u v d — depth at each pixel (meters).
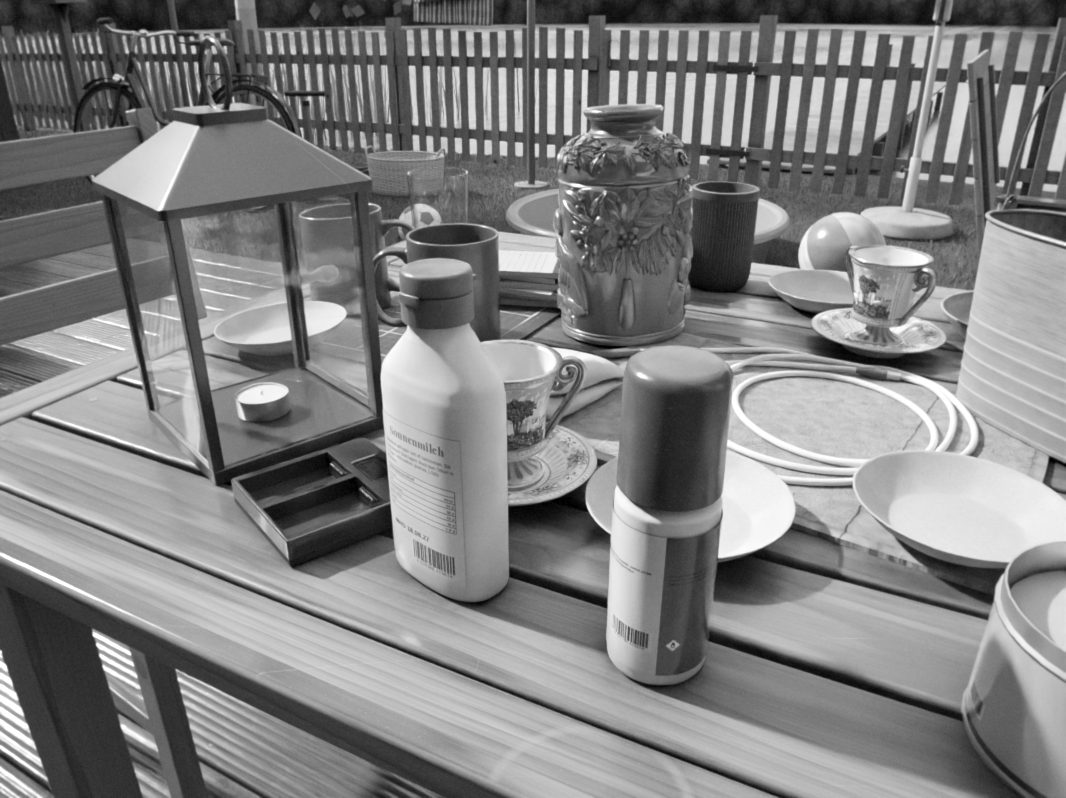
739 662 0.387
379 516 0.481
